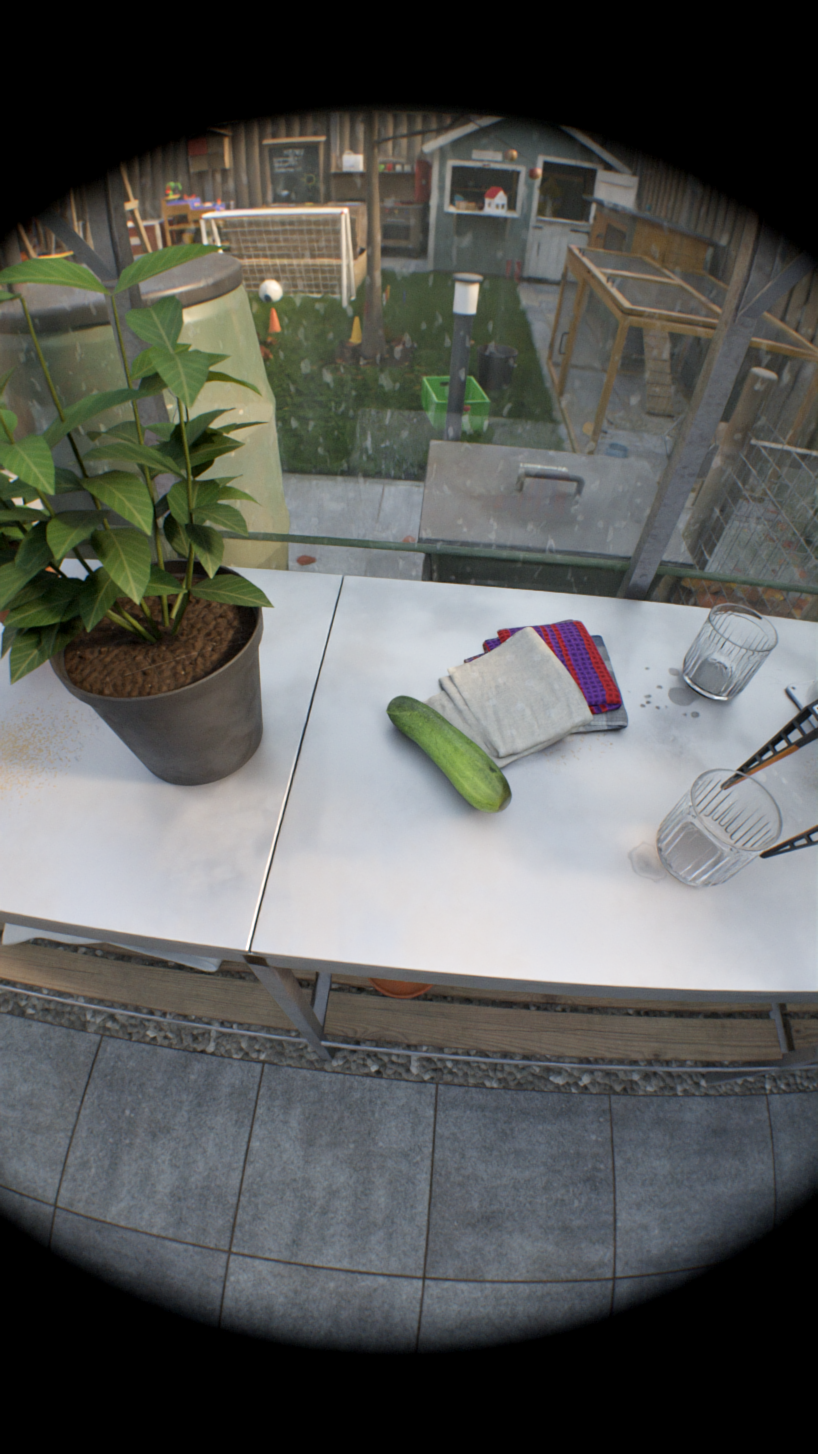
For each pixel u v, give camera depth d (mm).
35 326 666
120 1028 1126
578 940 459
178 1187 945
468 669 641
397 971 452
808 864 504
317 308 4474
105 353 705
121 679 431
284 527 1143
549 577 1039
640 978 439
